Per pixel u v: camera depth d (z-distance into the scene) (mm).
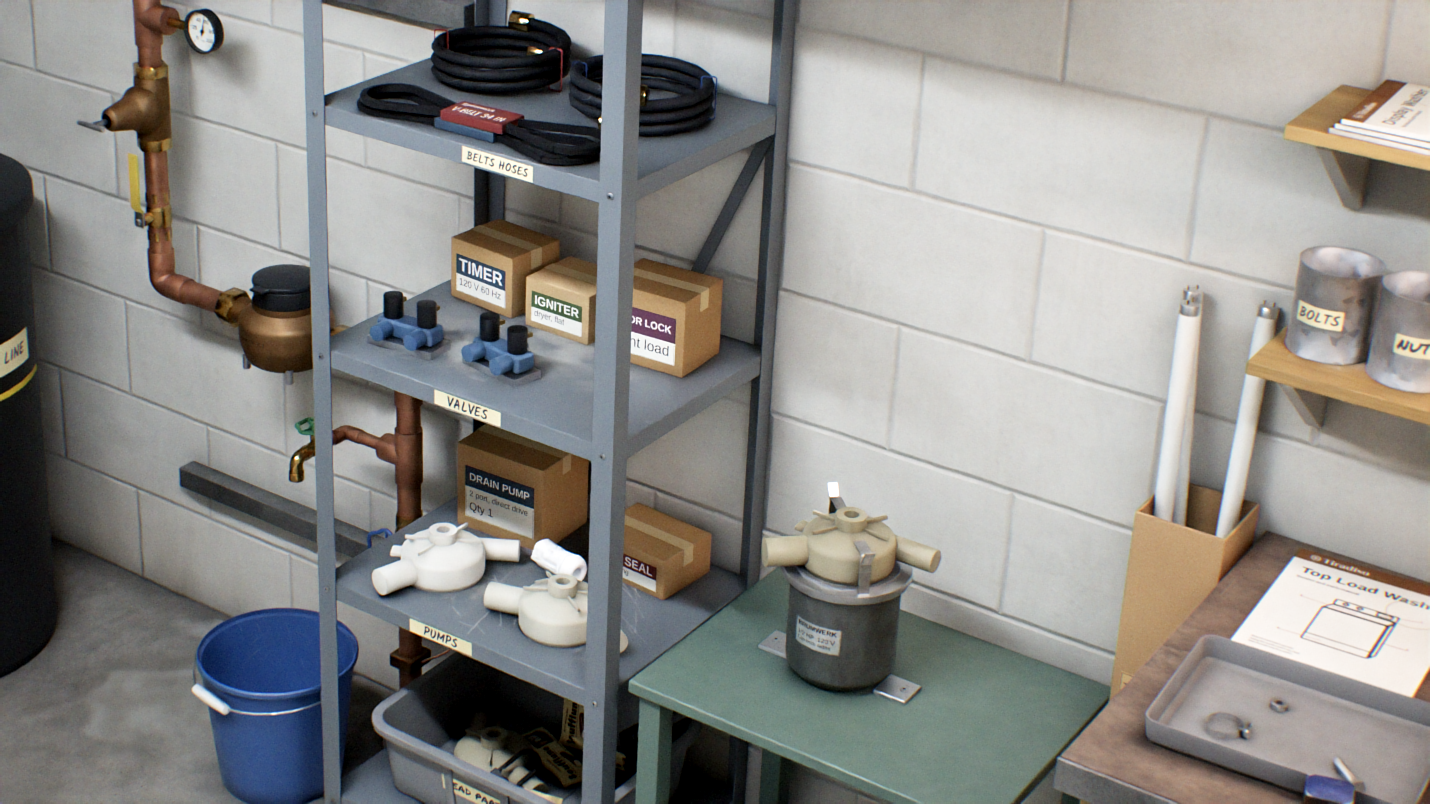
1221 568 2870
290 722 3698
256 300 3756
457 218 3647
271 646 3917
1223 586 2825
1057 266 3024
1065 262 3015
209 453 4214
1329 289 2647
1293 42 2733
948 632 3271
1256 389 2874
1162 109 2862
